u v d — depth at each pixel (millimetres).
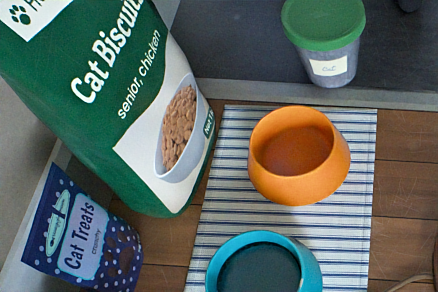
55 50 348
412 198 552
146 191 477
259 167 519
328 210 544
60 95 355
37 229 381
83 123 380
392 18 669
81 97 370
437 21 667
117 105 400
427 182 561
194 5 679
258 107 604
